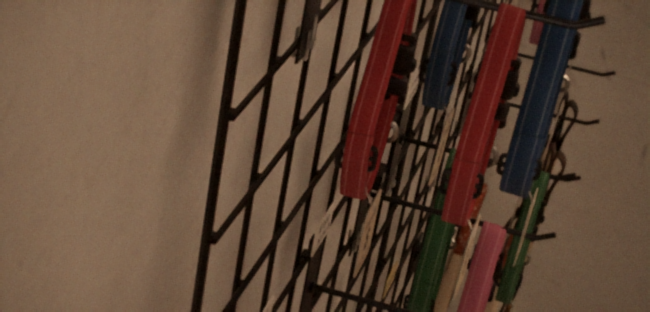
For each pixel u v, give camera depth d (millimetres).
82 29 635
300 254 1031
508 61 776
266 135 1030
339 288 1563
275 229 934
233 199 991
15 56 574
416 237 1669
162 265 868
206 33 817
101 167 712
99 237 740
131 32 697
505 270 1277
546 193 1793
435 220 1289
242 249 854
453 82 930
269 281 954
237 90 918
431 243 1296
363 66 1315
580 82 2643
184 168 854
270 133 1040
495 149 844
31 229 646
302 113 1124
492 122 785
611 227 2754
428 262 1303
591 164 2709
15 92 585
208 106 864
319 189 1284
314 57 1107
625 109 2639
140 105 742
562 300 2858
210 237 767
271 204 1112
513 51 775
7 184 604
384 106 856
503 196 2795
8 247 625
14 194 615
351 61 983
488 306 1653
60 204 672
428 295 1315
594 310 2846
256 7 903
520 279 1282
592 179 2722
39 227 654
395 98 850
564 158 1742
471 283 1180
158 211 828
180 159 840
